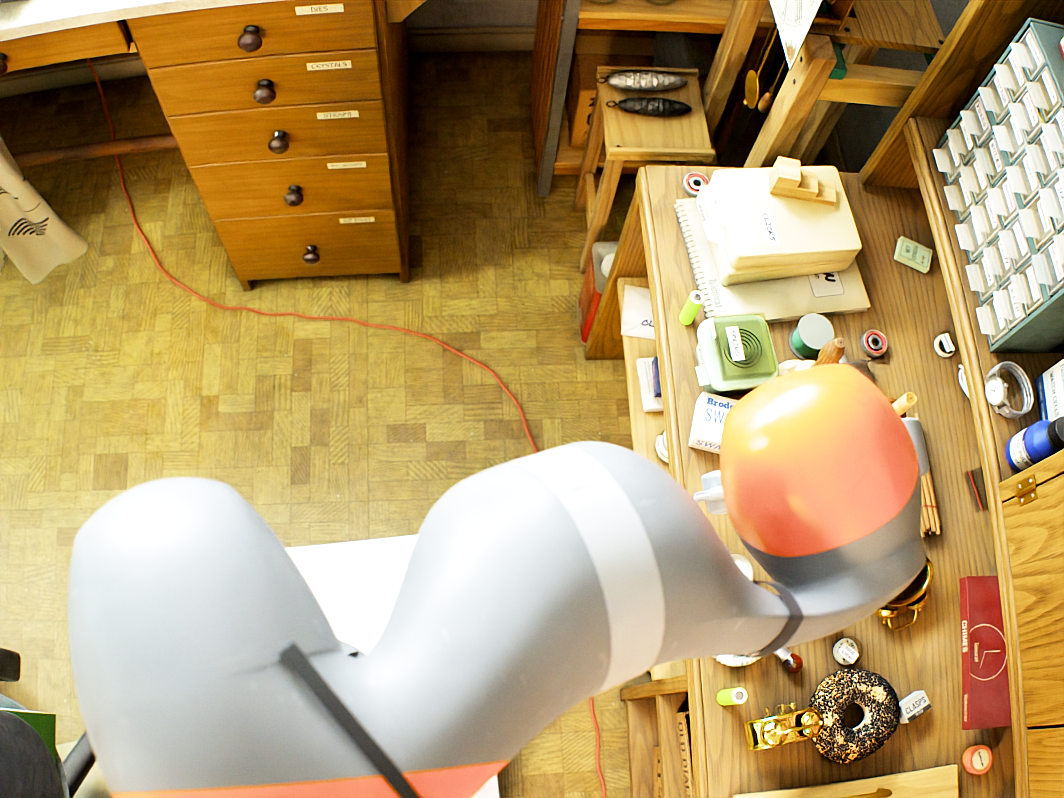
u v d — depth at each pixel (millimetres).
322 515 1810
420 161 2042
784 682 1084
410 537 1251
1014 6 880
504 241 1992
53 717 1202
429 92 2098
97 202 1990
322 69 1241
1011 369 1004
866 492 531
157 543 404
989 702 1018
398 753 407
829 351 1051
